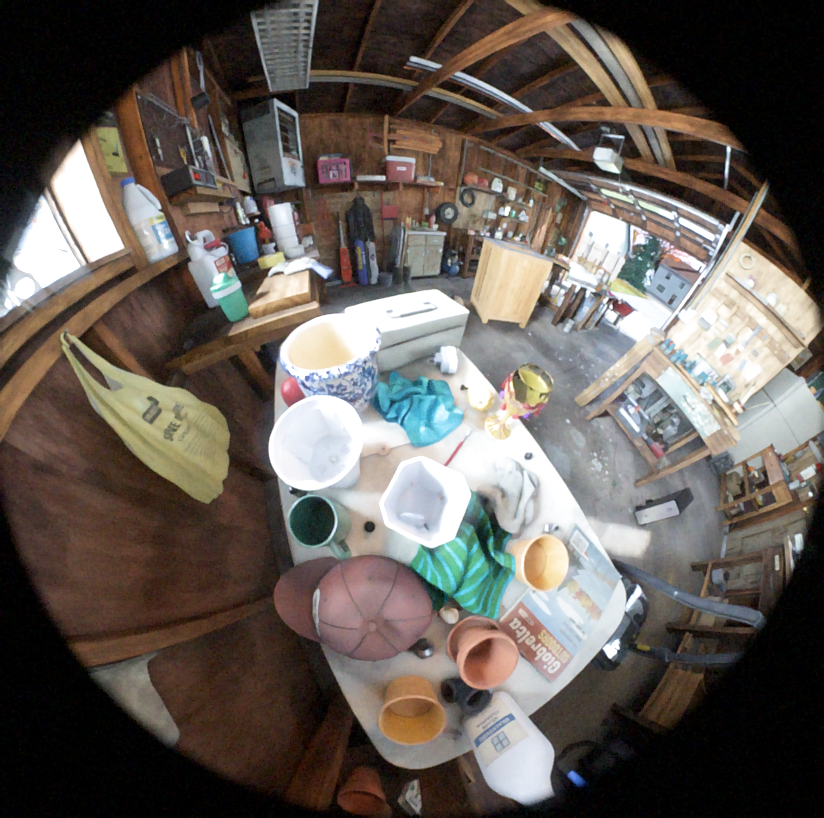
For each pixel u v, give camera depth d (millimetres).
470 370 578
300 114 820
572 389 1595
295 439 302
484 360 1747
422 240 2406
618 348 2294
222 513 511
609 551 740
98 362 125
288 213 664
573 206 2697
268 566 608
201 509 421
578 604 202
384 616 179
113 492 155
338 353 459
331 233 2167
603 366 1903
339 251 2313
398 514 337
